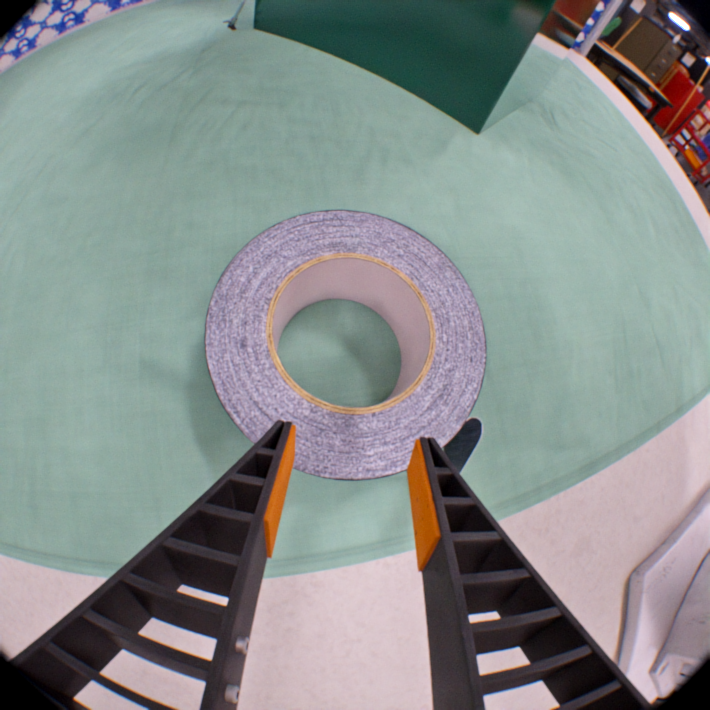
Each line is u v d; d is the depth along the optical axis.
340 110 0.229
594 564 0.156
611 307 0.219
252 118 0.212
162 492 0.133
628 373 0.204
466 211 0.215
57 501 0.117
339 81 0.245
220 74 0.229
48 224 0.159
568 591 0.148
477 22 0.161
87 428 0.133
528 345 0.191
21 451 0.118
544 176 0.252
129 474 0.132
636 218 0.277
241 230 0.181
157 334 0.155
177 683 0.097
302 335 0.169
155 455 0.138
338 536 0.142
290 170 0.200
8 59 0.219
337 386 0.164
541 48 0.174
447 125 0.247
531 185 0.242
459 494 0.074
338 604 0.132
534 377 0.185
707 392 0.227
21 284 0.144
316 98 0.231
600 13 0.402
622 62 1.182
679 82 1.843
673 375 0.217
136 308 0.157
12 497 0.107
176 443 0.142
